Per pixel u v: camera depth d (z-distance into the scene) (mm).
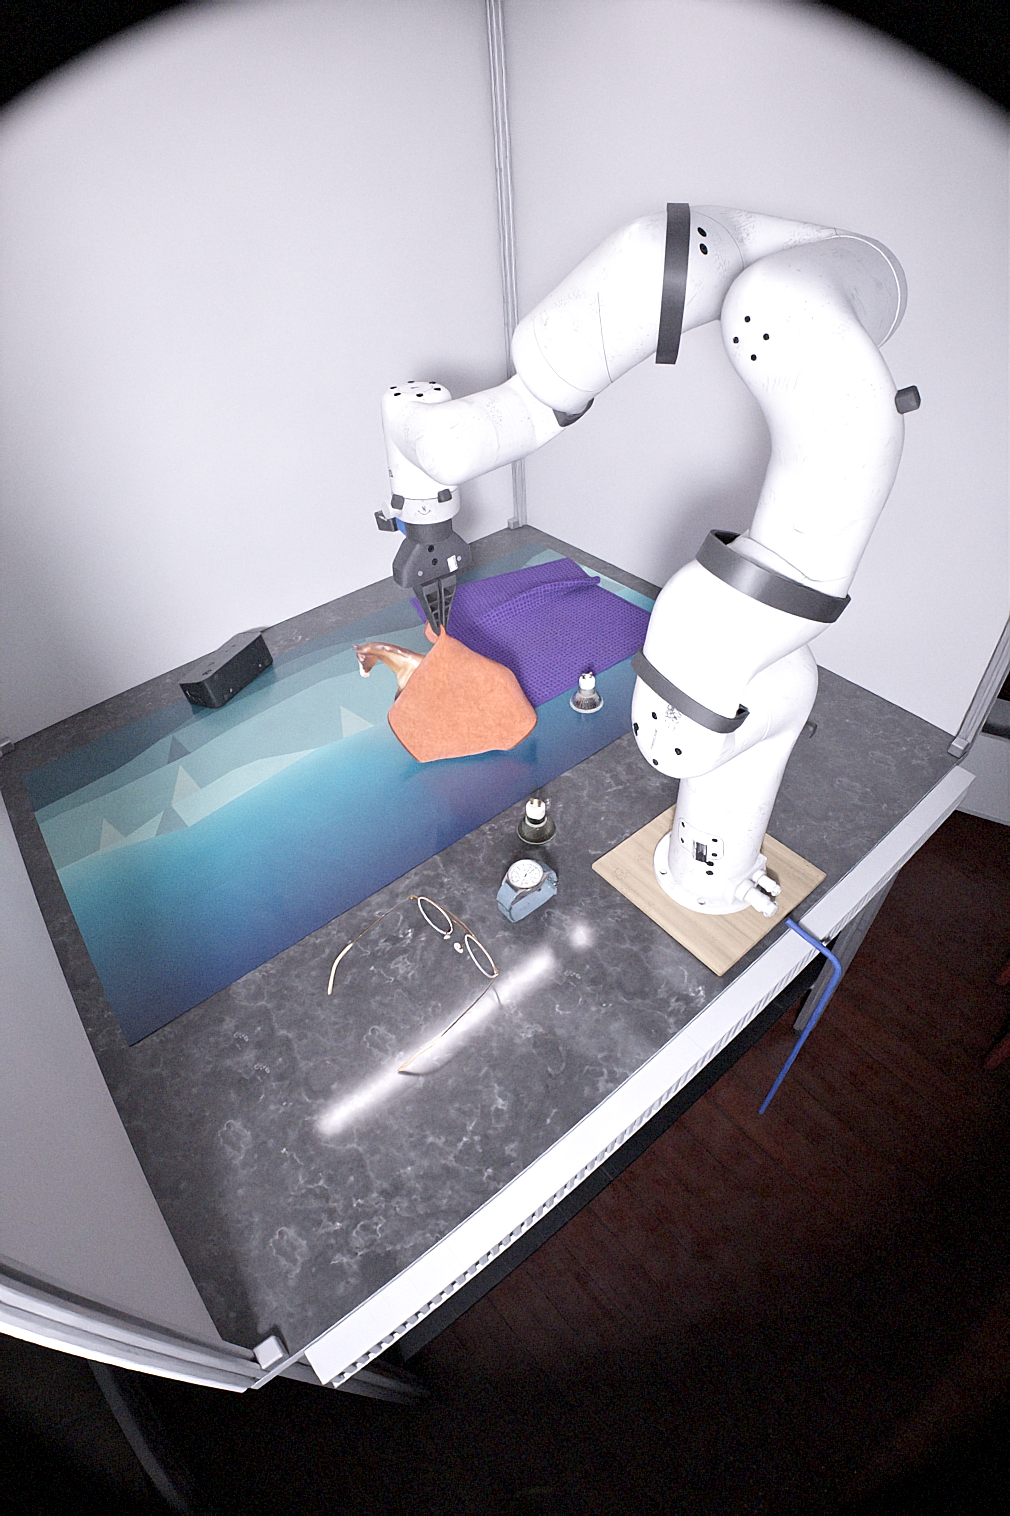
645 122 863
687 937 755
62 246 788
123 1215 496
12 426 863
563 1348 1147
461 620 1245
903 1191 1284
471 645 1187
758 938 749
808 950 747
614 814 900
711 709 525
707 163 833
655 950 756
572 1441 1041
